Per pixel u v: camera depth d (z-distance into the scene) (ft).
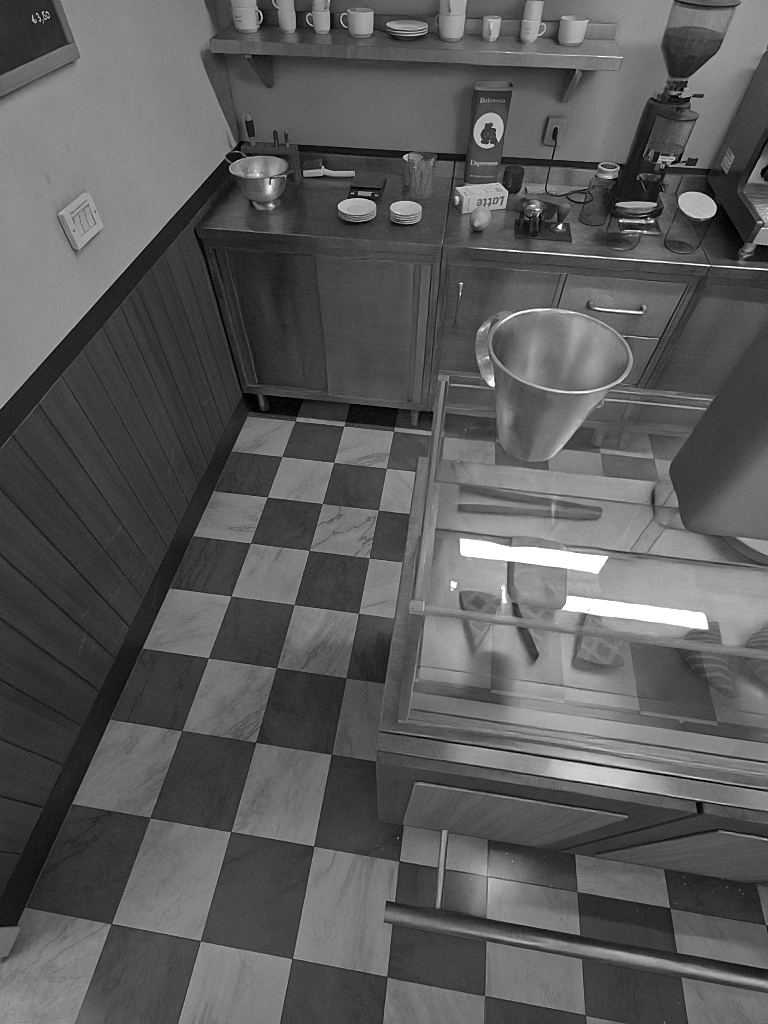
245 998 4.216
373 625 6.230
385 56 5.492
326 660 5.960
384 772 2.770
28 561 4.130
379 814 4.210
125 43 4.534
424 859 4.800
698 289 5.836
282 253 6.198
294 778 5.208
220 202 6.438
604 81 5.998
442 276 6.142
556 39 5.675
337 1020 4.141
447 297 6.351
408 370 7.309
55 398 4.211
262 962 4.352
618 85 6.008
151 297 5.384
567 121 6.344
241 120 6.831
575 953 3.883
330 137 6.840
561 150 6.588
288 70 6.338
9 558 3.935
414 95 6.356
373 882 4.691
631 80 5.957
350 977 4.298
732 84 5.860
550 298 6.174
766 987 3.771
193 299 6.263
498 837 4.136
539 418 1.767
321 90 6.450
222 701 5.669
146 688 5.751
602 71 5.931
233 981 4.278
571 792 2.517
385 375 7.435
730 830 2.677
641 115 5.719
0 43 3.312
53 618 4.494
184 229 5.870
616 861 4.800
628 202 5.572
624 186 6.138
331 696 5.710
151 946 4.410
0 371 3.656
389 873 4.733
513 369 2.012
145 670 5.875
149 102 4.966
